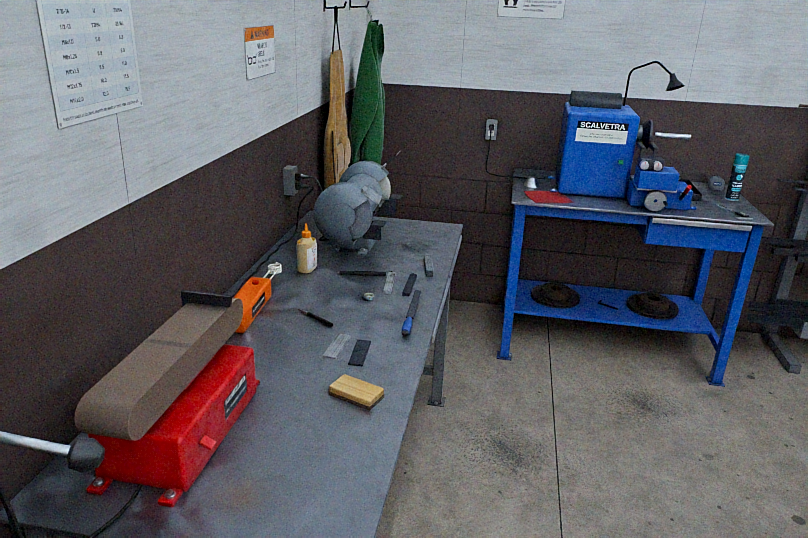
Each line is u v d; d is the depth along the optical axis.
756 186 3.558
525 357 3.522
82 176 1.328
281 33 2.341
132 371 1.212
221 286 2.052
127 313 1.542
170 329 1.366
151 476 1.246
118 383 1.174
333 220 2.326
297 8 2.479
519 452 2.780
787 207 3.568
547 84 3.552
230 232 2.078
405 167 3.879
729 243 3.041
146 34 1.502
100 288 1.427
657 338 3.774
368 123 3.316
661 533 2.382
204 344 1.366
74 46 1.261
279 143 2.435
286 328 1.878
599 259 3.876
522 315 3.989
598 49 3.438
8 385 1.182
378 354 1.760
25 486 1.254
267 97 2.271
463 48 3.562
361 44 3.524
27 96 1.156
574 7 3.382
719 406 3.152
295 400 1.548
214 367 1.433
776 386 3.337
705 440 2.902
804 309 3.570
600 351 3.610
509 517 2.429
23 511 1.195
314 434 1.432
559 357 3.534
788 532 2.408
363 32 3.541
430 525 2.379
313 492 1.266
